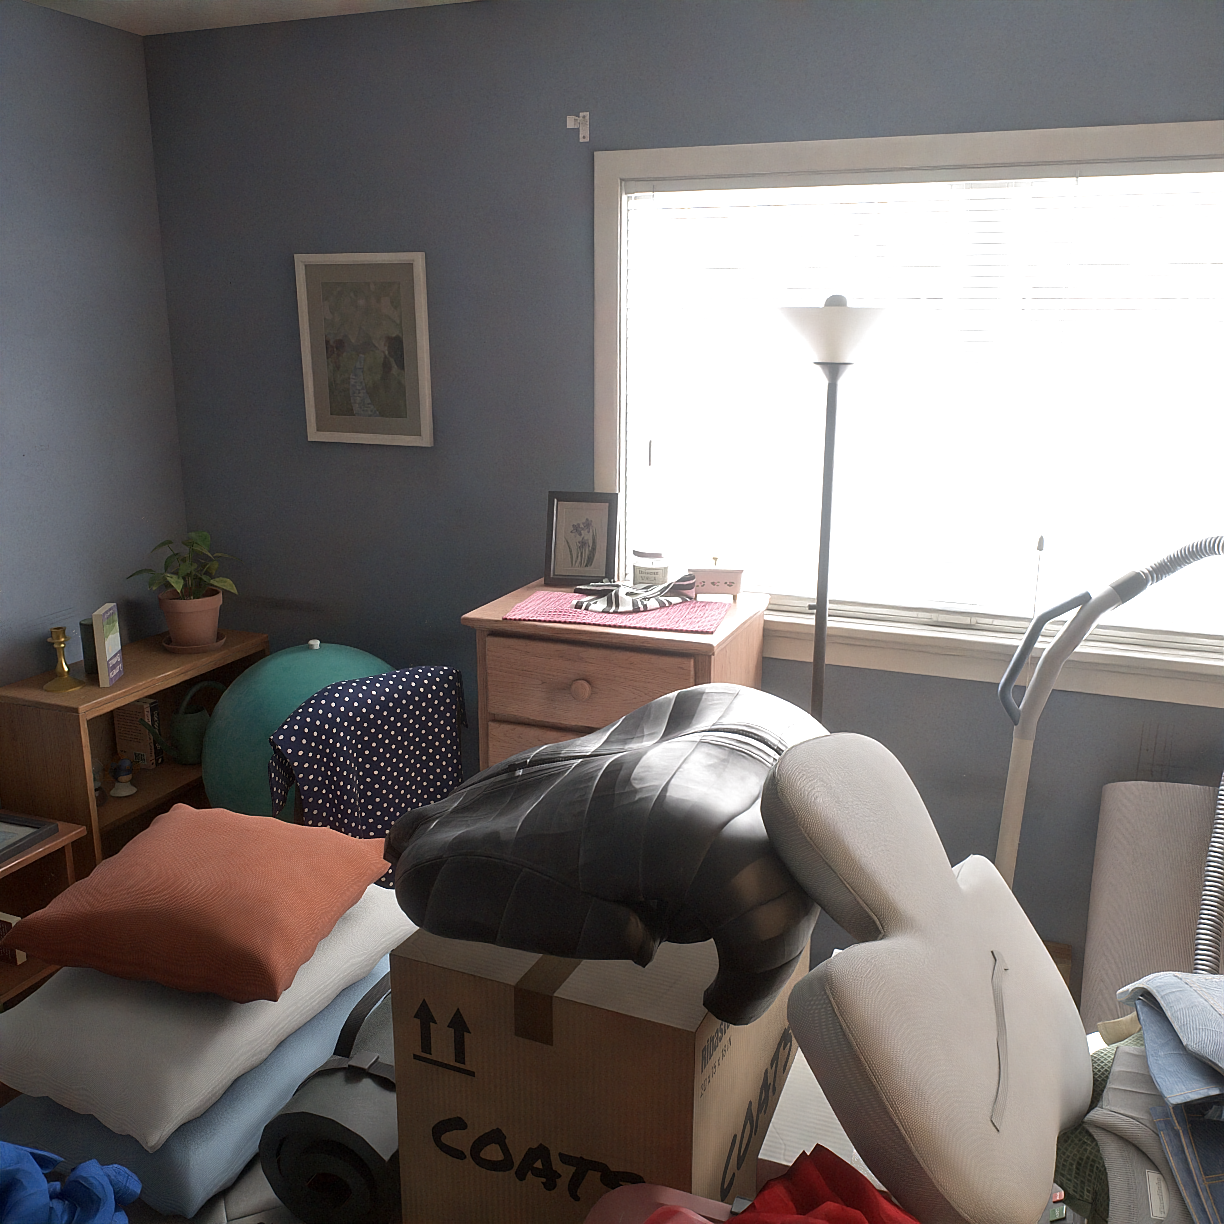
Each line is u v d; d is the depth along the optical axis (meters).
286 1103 1.565
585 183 2.596
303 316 2.914
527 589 2.639
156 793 2.872
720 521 2.681
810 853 1.200
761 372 2.564
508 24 2.577
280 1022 1.659
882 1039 1.041
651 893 1.186
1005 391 2.383
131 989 1.621
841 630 2.571
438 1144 1.397
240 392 3.073
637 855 1.190
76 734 2.592
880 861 1.241
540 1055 1.302
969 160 2.289
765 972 1.181
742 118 2.439
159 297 3.069
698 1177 1.279
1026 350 2.349
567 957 1.221
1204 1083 1.211
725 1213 1.182
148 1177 1.533
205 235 3.000
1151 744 2.427
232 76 2.863
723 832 1.193
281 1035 1.667
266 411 3.057
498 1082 1.336
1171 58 2.134
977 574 2.488
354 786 2.411
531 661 2.393
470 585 2.950
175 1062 1.511
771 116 2.416
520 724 2.450
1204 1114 1.195
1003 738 2.539
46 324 2.745
